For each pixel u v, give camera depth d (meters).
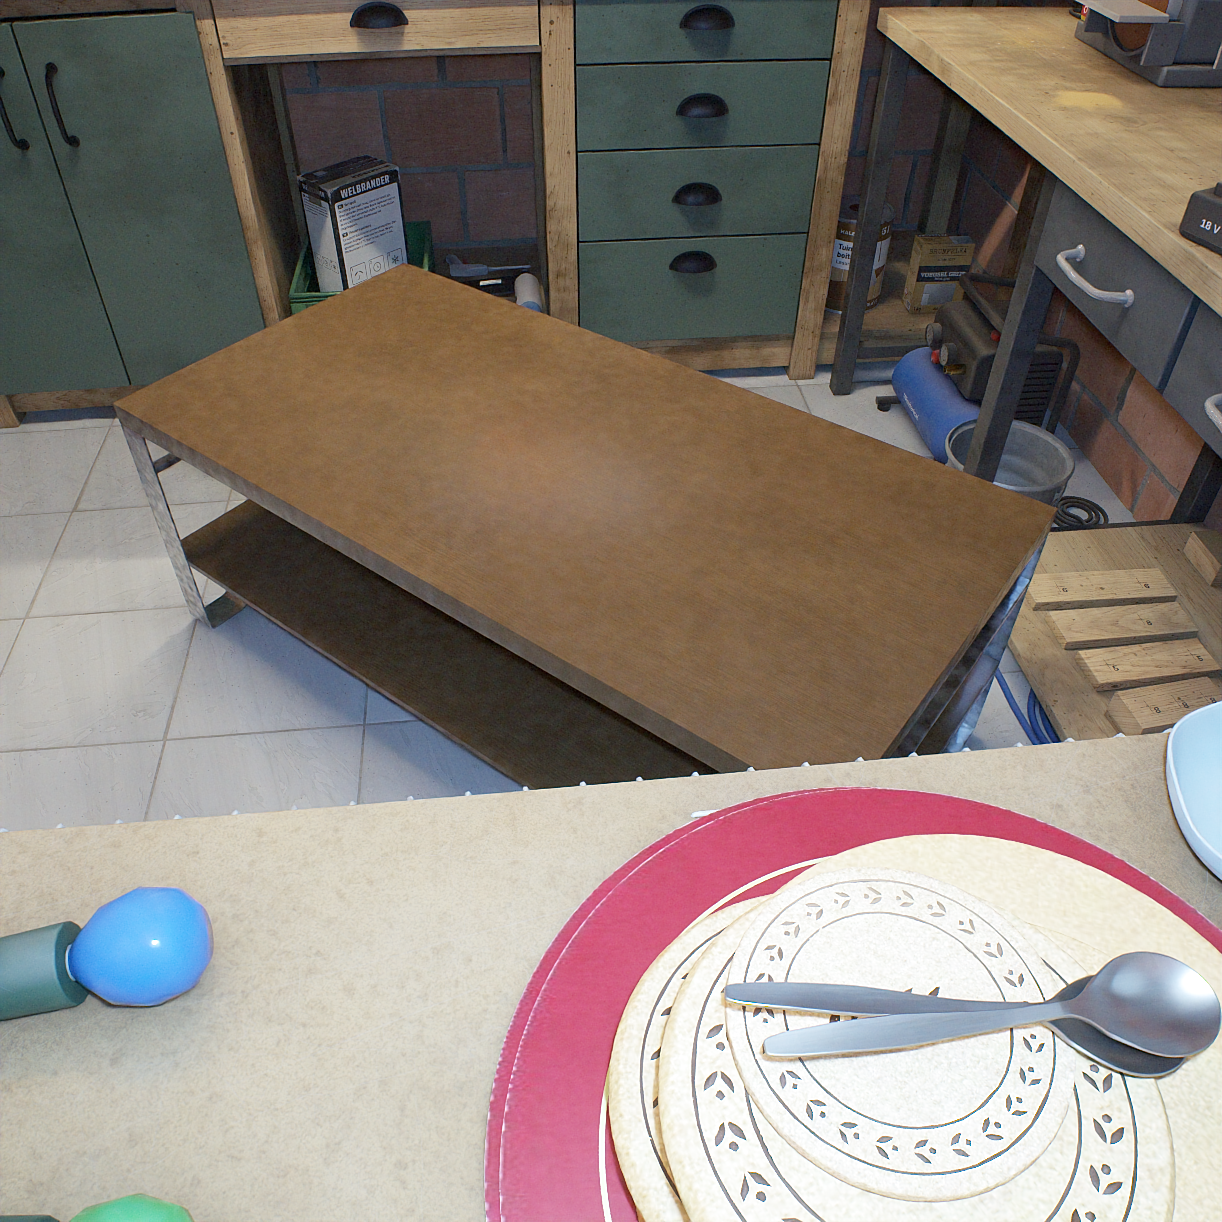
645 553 1.237
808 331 2.308
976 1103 0.279
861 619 1.152
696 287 2.207
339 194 2.170
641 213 2.082
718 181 2.053
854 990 0.288
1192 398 1.090
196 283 2.061
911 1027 0.279
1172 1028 0.291
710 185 2.055
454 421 1.452
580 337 1.632
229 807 1.502
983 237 2.553
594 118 1.944
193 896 0.420
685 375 1.545
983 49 1.622
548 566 1.220
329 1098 0.361
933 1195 0.262
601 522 1.281
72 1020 0.380
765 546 1.247
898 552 1.239
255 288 2.085
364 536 1.262
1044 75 1.518
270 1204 0.334
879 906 0.325
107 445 2.201
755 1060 0.289
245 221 2.005
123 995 0.364
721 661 1.104
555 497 1.320
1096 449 2.126
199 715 1.632
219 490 2.078
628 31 1.845
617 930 0.398
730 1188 0.269
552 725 1.404
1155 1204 0.263
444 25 1.806
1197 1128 0.286
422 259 2.551
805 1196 0.267
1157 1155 0.272
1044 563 1.696
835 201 2.106
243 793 1.520
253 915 0.414
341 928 0.410
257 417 1.462
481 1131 0.353
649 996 0.346
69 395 2.233
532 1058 0.360
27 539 1.963
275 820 0.449
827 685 1.078
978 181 2.552
